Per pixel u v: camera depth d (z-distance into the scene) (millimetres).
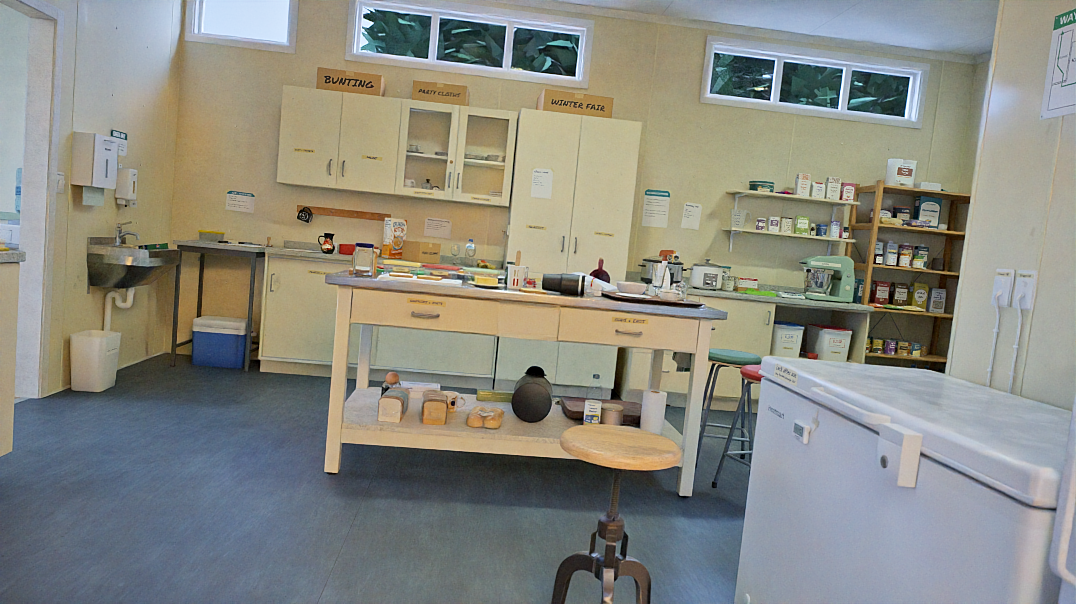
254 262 5052
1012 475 1166
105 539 2383
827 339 5485
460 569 2419
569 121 5136
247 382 4814
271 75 5426
